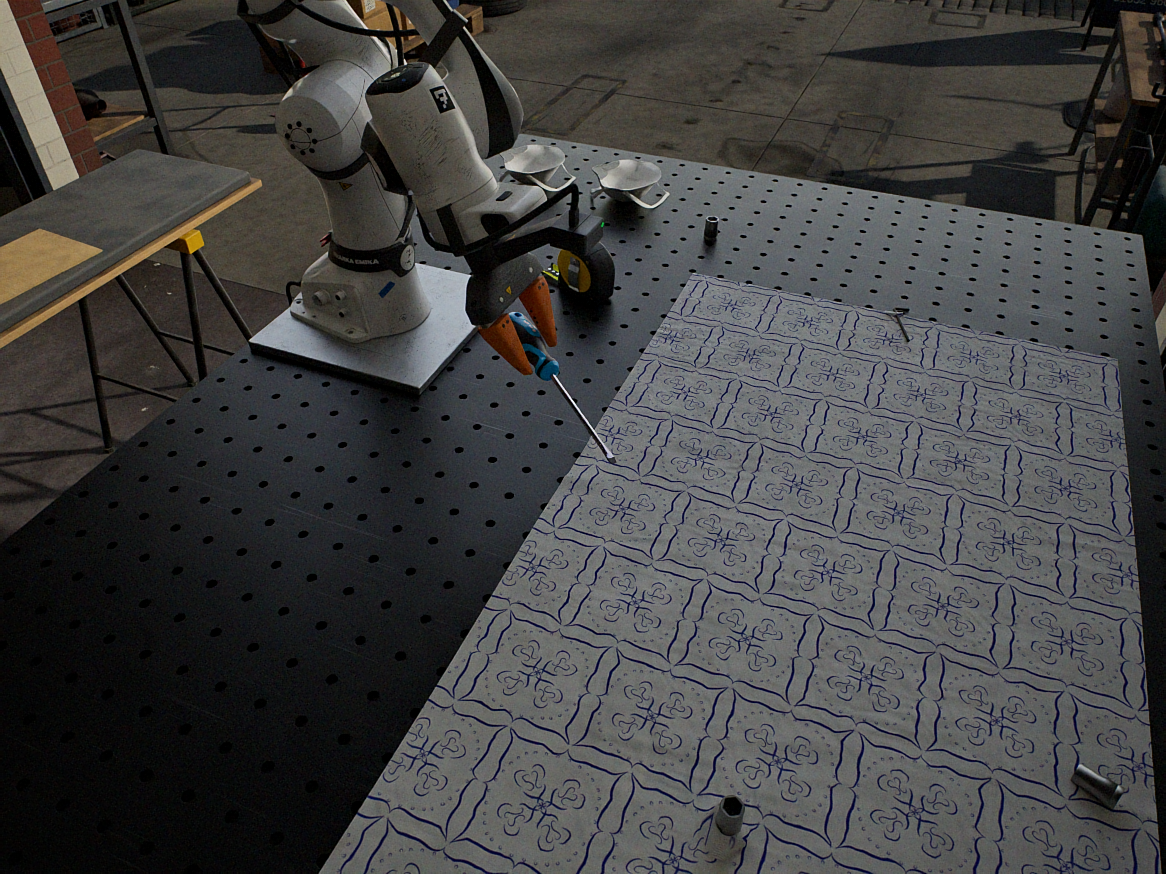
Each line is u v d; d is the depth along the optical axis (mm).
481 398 1229
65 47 5362
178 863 744
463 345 1322
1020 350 1307
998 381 1249
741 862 741
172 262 3336
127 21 3353
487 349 1320
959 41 5329
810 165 3967
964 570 983
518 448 1148
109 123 3507
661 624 930
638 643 911
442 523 1045
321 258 1328
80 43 5421
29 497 2368
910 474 1103
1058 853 745
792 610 942
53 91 2873
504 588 968
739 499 1072
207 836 762
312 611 947
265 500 1077
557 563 995
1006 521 1040
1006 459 1123
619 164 1702
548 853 748
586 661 895
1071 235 1579
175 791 793
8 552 1015
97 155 3084
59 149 2945
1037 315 1380
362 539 1027
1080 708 850
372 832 763
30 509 2333
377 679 881
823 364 1283
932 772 801
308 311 1361
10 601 960
